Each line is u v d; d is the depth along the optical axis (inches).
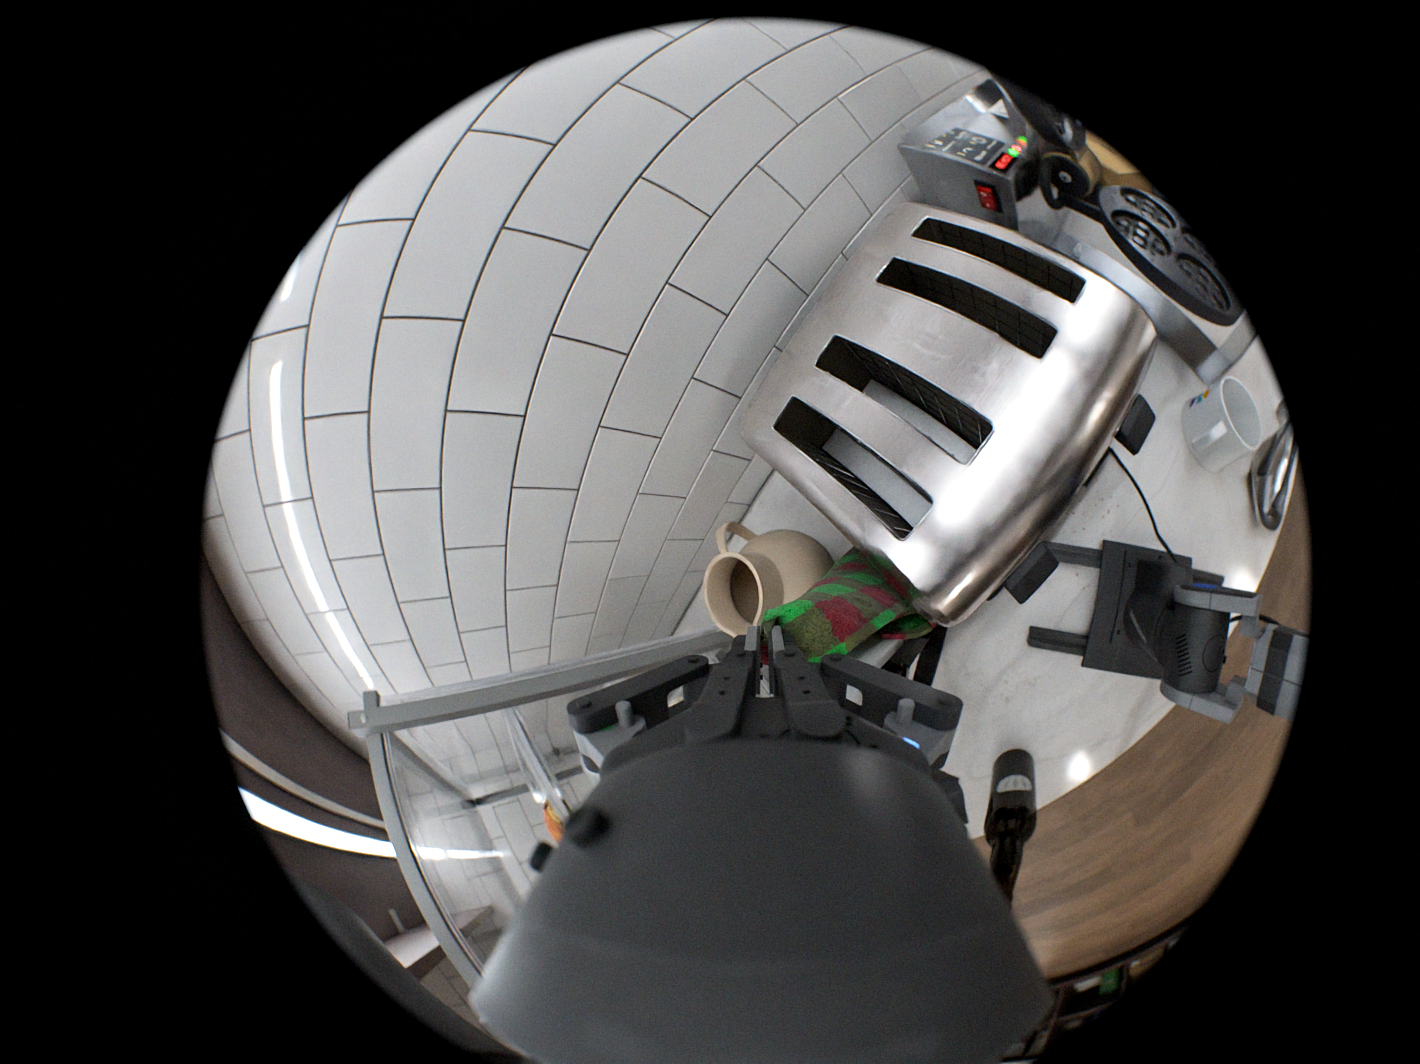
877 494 11.50
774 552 13.93
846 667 4.45
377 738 4.63
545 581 14.40
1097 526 8.22
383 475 5.32
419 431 5.64
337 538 4.53
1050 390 4.33
